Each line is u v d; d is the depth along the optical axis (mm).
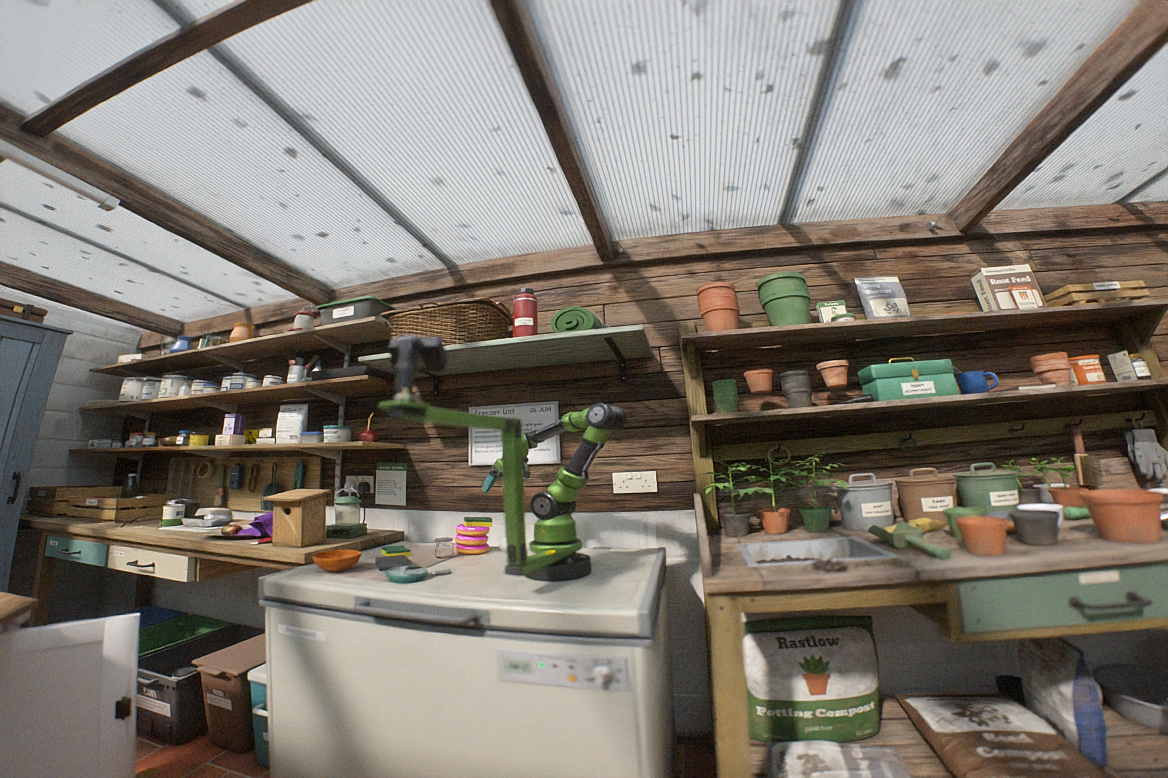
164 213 1133
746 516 1123
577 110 984
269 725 771
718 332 1270
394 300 1826
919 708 869
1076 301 1060
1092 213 1250
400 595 796
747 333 1255
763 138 1081
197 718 1075
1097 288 1045
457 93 907
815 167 1192
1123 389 1015
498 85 893
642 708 645
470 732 687
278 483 1693
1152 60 718
